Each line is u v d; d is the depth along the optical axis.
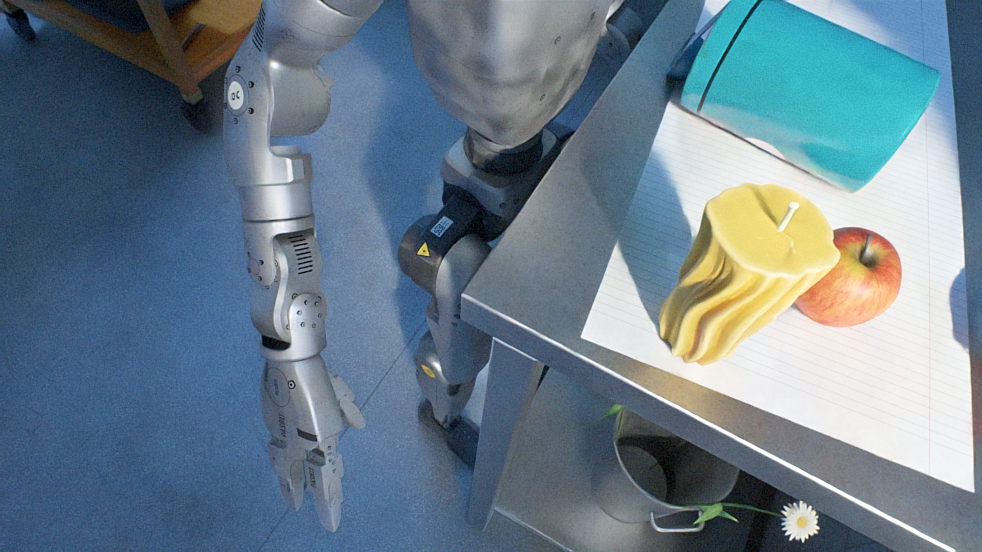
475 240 0.690
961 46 0.636
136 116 1.730
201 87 1.813
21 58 1.843
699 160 0.509
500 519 1.184
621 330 0.413
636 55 0.584
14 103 1.732
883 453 0.375
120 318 1.371
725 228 0.304
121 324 1.363
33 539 1.104
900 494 0.362
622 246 0.453
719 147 0.520
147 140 1.680
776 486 0.395
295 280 0.489
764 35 0.442
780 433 0.379
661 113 0.539
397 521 1.170
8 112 1.711
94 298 1.395
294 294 0.494
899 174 0.517
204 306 1.402
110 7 1.674
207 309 1.398
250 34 0.435
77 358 1.310
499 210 0.674
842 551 0.816
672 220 0.471
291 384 0.502
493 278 0.431
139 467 1.192
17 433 1.211
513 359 0.459
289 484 0.563
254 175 0.453
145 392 1.279
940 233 0.482
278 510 1.166
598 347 0.405
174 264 1.460
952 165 0.528
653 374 0.397
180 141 1.685
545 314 0.417
